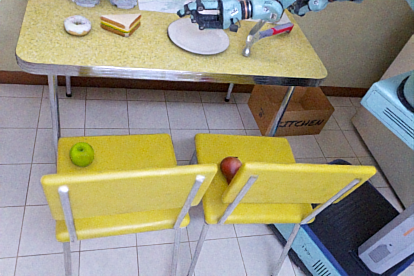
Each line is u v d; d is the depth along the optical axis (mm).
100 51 1109
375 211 1563
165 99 2133
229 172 1190
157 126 1971
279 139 1430
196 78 1169
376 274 1331
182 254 1510
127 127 1918
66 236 986
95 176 725
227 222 1144
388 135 2022
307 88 2306
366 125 2191
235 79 1204
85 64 1052
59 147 1175
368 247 1317
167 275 1437
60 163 1133
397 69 1957
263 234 1663
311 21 2018
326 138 2221
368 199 1601
